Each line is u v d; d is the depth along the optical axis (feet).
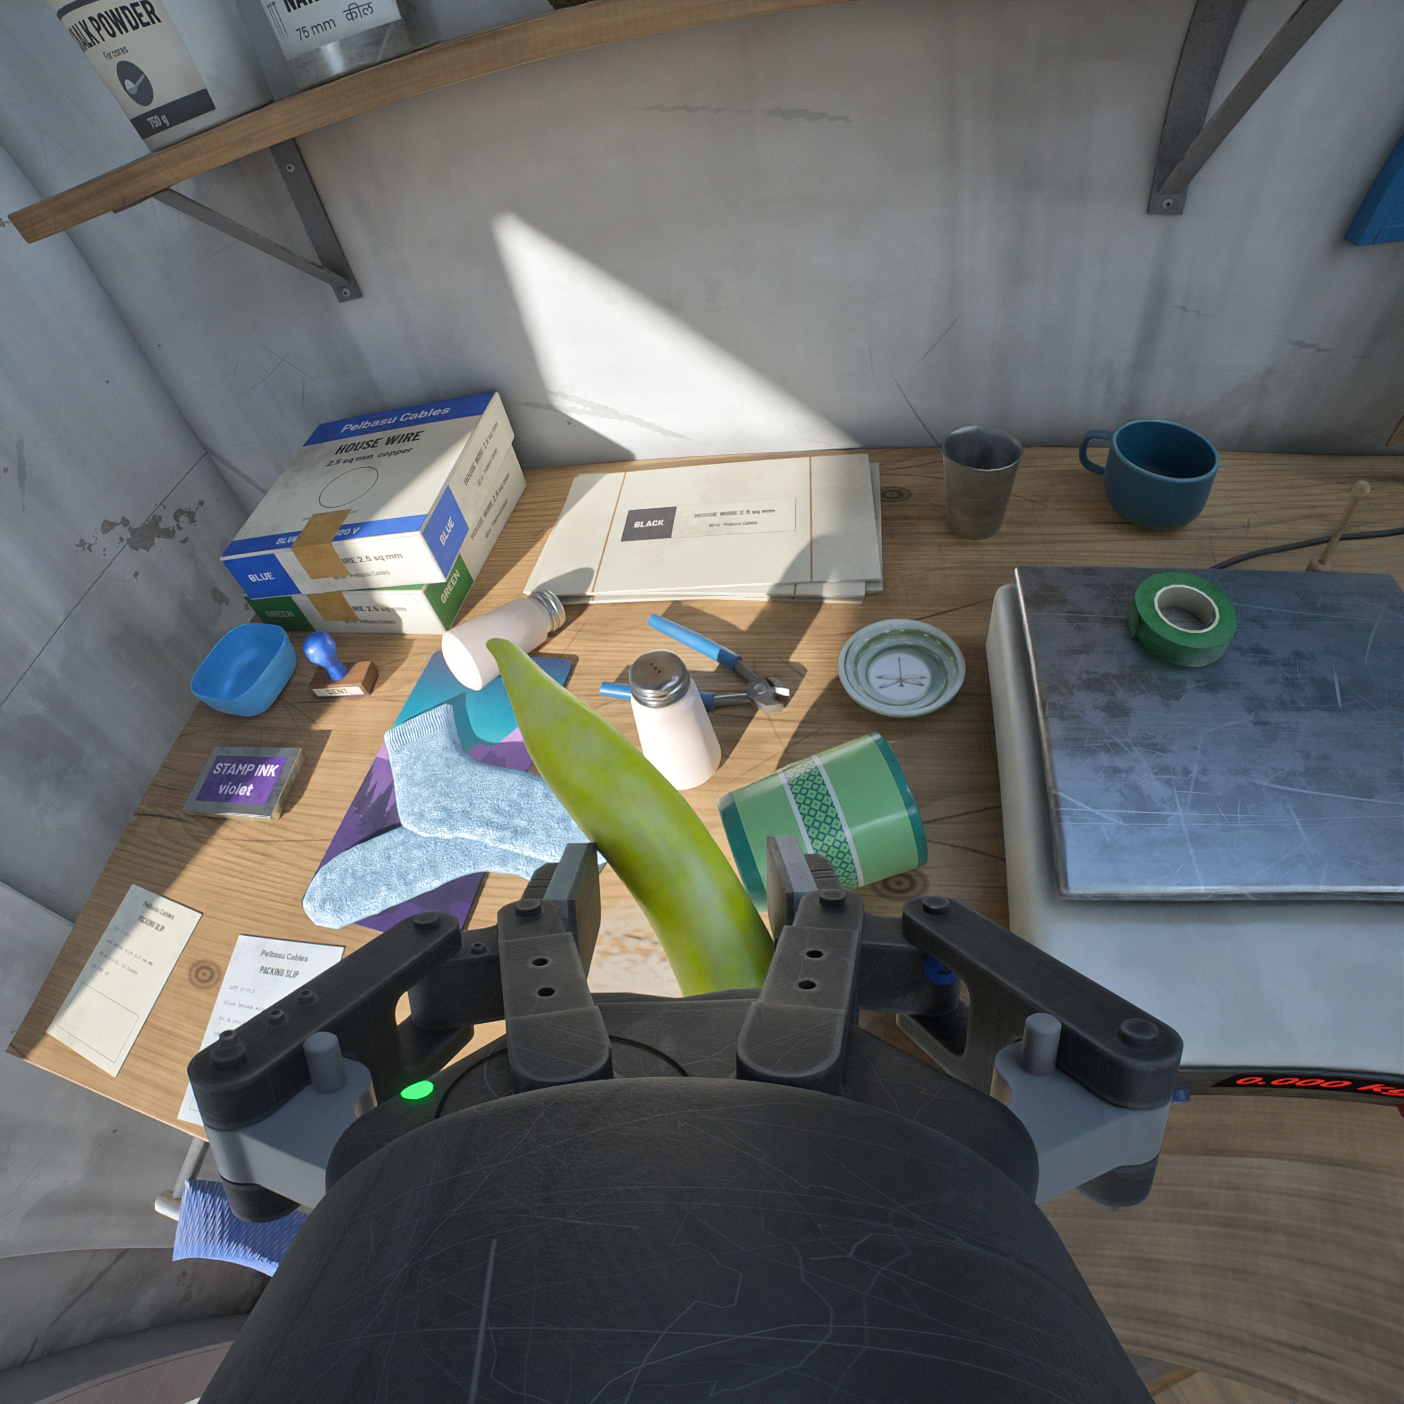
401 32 1.309
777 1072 0.250
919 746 1.752
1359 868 1.001
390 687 2.243
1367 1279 0.931
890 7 1.497
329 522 2.197
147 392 2.729
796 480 2.423
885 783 1.379
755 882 1.401
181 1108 1.474
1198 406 2.130
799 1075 0.247
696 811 1.762
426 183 2.047
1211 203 1.662
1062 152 1.670
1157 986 1.046
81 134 1.990
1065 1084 0.287
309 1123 0.283
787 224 2.001
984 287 2.023
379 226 2.176
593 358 2.470
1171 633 1.312
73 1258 2.303
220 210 2.164
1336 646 1.269
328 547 2.133
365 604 2.304
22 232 1.511
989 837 1.567
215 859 1.943
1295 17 1.108
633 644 2.153
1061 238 1.851
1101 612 1.453
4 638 2.197
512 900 1.701
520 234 2.151
